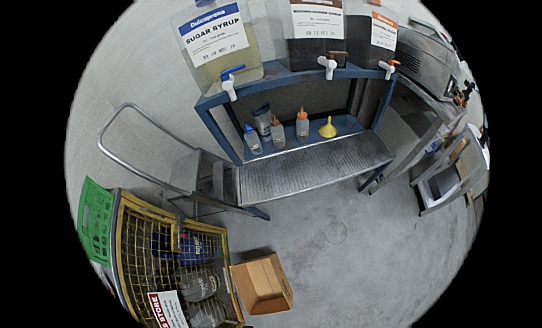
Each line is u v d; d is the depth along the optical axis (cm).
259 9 26.6
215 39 18.5
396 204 73.1
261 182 53.6
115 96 25.3
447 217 37.6
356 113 78.7
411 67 23.3
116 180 32.4
